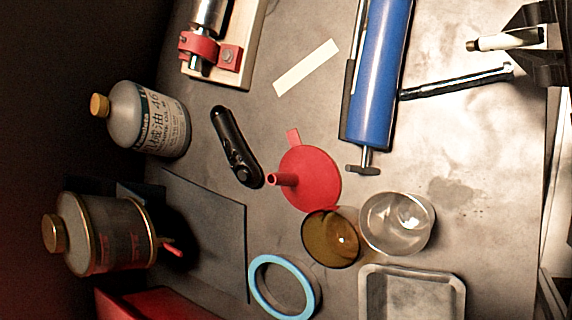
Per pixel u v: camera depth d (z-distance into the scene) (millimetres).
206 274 339
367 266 341
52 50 250
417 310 359
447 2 544
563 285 1026
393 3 483
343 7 541
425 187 439
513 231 414
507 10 538
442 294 372
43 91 223
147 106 355
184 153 432
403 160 453
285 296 352
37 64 217
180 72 490
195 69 421
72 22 295
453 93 491
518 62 364
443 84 479
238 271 353
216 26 457
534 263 394
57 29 263
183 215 378
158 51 515
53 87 244
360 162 450
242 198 413
